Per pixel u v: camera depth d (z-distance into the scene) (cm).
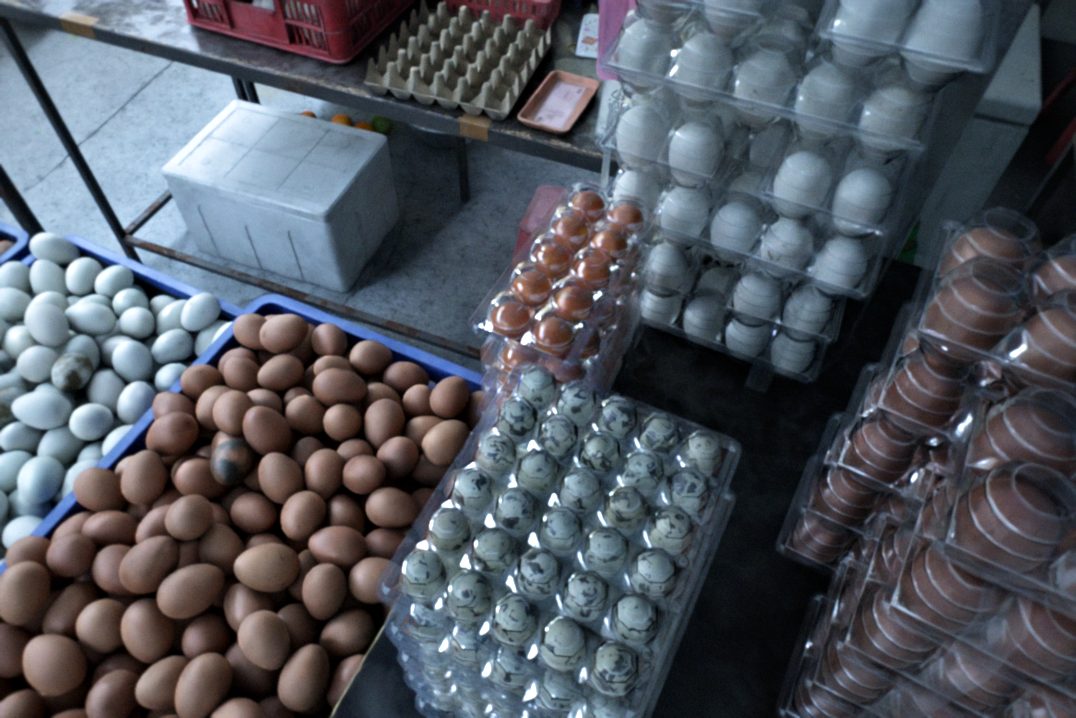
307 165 228.6
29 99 302.6
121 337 103.1
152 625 68.9
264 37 161.8
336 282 237.6
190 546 75.5
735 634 67.0
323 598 70.0
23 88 307.1
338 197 220.0
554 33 162.6
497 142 149.4
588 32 168.9
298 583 73.3
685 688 64.2
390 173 246.5
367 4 160.4
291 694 66.0
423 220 263.5
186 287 111.2
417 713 62.7
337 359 89.0
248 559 70.3
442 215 265.2
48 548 75.1
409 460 80.5
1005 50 78.7
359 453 81.9
